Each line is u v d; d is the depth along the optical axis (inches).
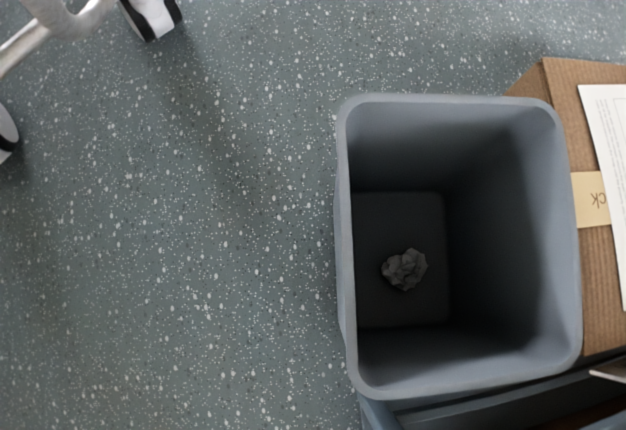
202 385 20.81
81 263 21.49
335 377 21.18
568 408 19.72
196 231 22.05
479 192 18.35
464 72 24.12
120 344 20.92
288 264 21.99
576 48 24.92
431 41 24.35
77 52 23.42
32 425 19.78
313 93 23.48
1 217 21.63
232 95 23.29
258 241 22.11
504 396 16.06
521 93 16.48
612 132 14.21
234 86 23.37
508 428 19.49
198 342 21.16
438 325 21.28
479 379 11.16
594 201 13.75
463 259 20.21
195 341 21.16
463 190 20.07
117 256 21.65
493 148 16.15
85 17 14.07
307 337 21.45
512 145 15.12
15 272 21.18
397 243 22.22
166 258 21.76
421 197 22.65
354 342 11.20
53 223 21.75
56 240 21.61
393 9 24.59
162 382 20.73
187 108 23.07
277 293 21.74
